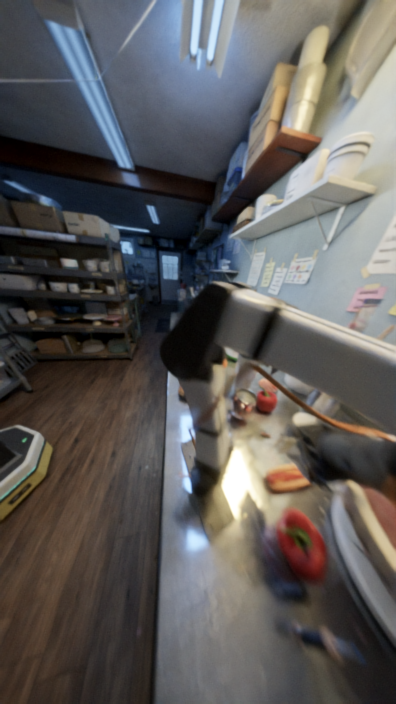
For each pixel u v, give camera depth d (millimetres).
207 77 886
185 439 455
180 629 213
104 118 1135
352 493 235
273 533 301
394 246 527
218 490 346
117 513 924
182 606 228
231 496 346
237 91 940
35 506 921
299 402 157
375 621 230
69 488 1007
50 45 815
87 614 651
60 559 765
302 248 902
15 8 704
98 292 1930
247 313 125
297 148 820
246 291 146
